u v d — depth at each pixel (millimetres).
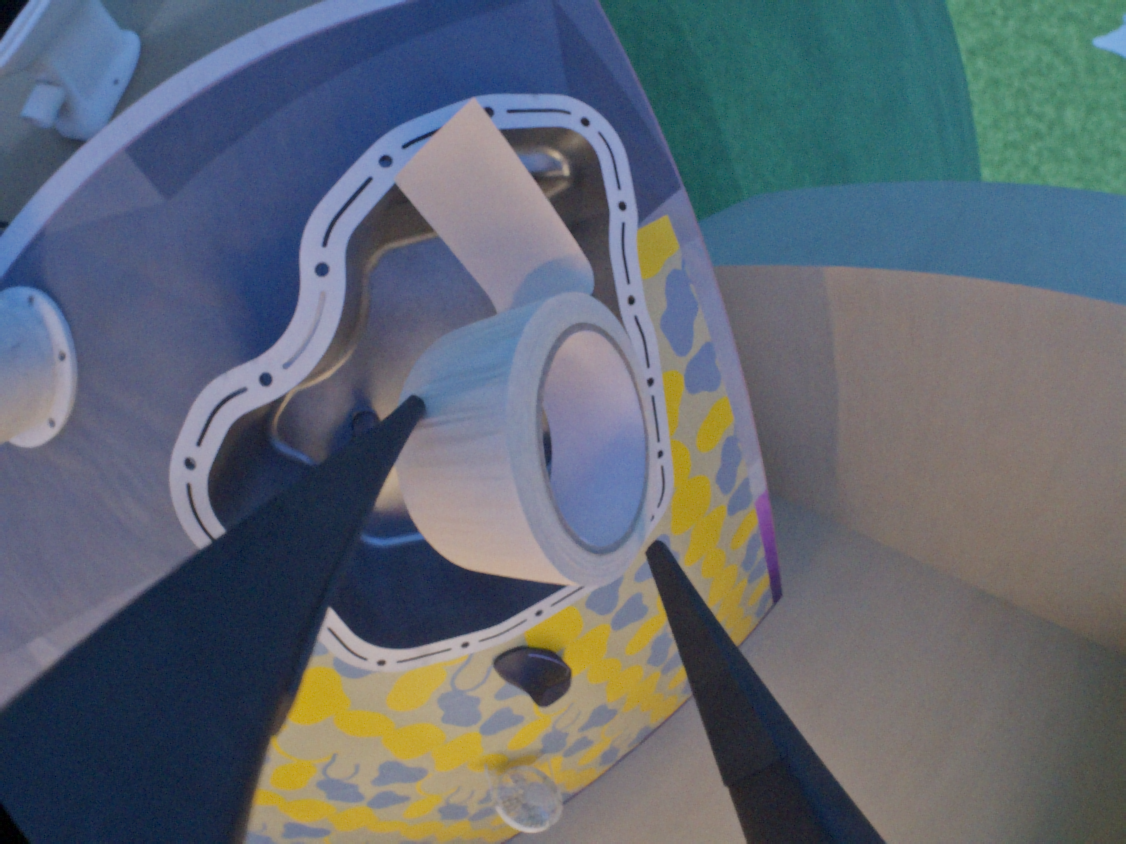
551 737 550
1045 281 357
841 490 1054
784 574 1100
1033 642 524
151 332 169
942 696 588
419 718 388
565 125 180
